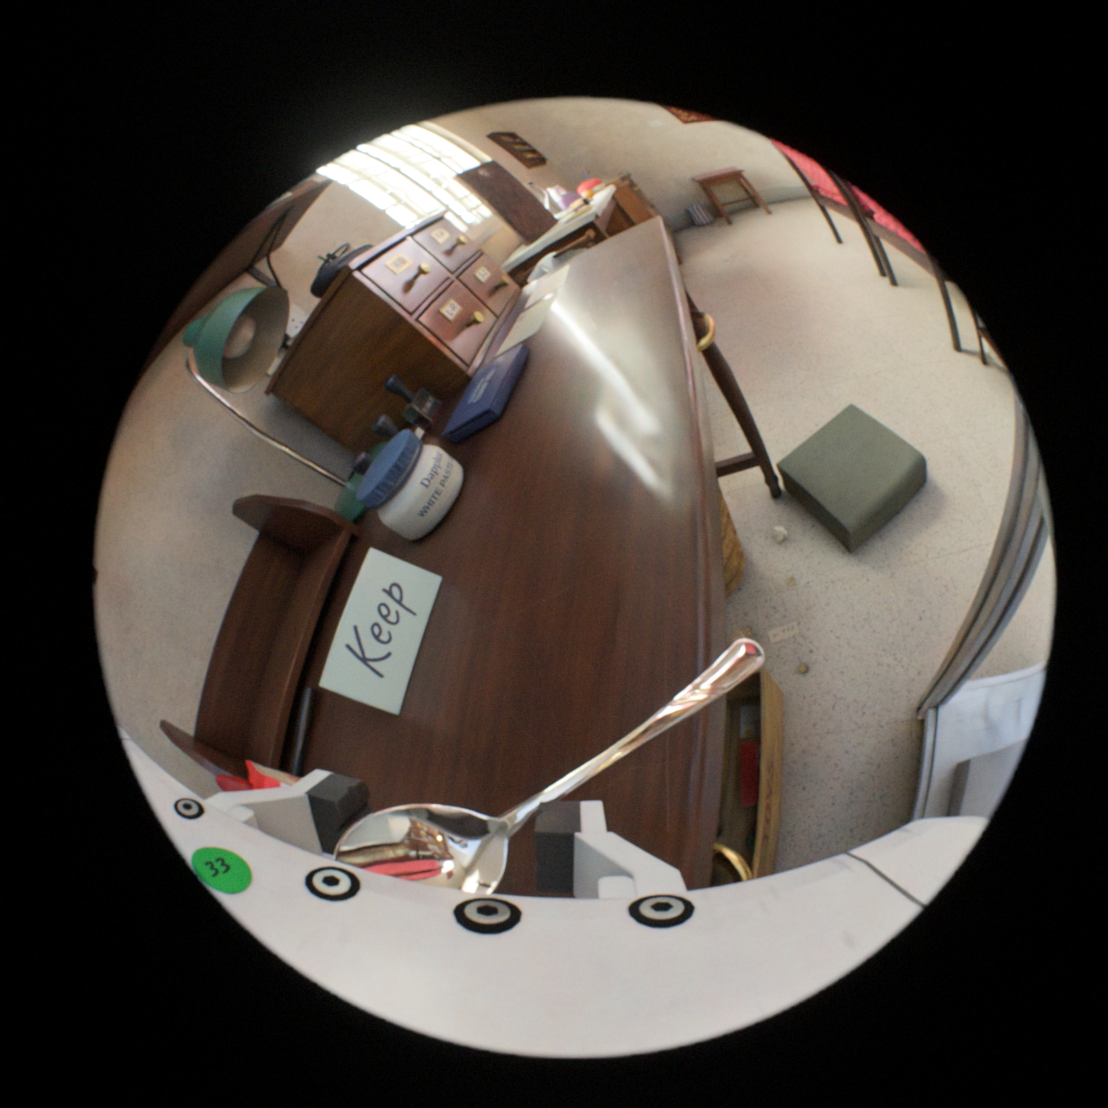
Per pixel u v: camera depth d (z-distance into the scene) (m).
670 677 0.152
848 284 1.160
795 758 0.702
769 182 1.811
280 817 0.064
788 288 1.375
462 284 0.514
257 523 0.465
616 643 0.174
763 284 1.494
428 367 0.482
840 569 0.819
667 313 0.288
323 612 0.437
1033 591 0.428
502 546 0.260
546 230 1.071
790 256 1.489
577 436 0.270
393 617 0.262
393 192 0.926
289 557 0.516
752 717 0.794
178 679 0.357
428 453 0.319
